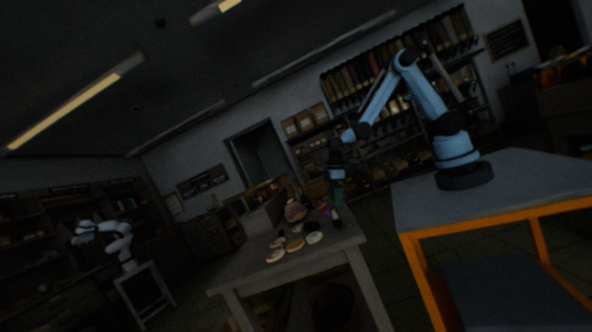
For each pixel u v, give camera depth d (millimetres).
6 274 1843
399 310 1112
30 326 1639
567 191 390
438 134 628
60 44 1342
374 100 652
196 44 1891
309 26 2363
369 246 1883
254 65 2669
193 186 3843
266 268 651
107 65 1676
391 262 1531
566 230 1099
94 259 2557
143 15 1413
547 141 1379
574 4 2785
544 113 1015
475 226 471
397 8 2788
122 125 2660
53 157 2602
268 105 3495
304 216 1060
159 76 2087
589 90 809
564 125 958
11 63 1307
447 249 1397
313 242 681
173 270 3176
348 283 1168
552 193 405
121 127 2696
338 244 607
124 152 3502
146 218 3496
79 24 1279
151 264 2323
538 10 3157
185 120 3096
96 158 3130
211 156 3755
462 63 3054
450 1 2946
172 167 3880
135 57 1554
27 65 1370
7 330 1554
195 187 3841
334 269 1296
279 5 1865
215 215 3491
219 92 2958
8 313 1608
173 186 3938
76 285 2030
